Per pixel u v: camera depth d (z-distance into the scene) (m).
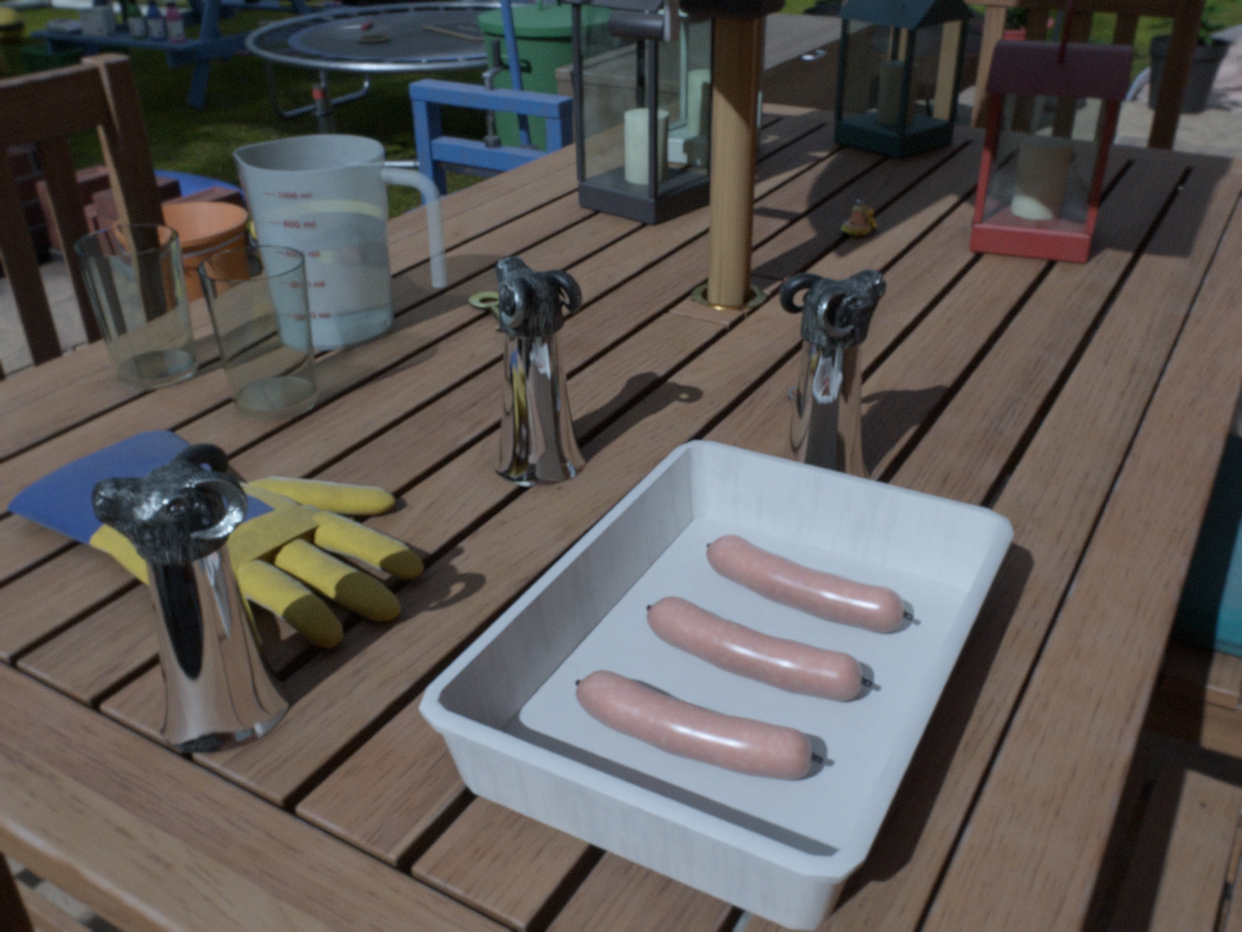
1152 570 0.663
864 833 0.432
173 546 0.499
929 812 0.507
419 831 0.501
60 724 0.562
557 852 0.490
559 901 0.481
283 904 0.468
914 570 0.656
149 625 0.630
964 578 0.642
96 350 0.952
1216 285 1.049
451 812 0.519
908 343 0.945
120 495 0.489
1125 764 0.531
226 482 0.497
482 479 0.762
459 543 0.712
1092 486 0.745
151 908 0.468
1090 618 0.625
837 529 0.671
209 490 0.505
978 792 0.530
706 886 0.468
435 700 0.500
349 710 0.568
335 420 0.838
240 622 0.536
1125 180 1.340
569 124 2.863
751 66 0.928
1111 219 1.217
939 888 0.476
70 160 1.216
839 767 0.525
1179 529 0.700
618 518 0.628
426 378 0.898
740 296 1.025
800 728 0.548
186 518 0.498
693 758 0.520
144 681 0.589
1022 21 5.213
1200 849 0.864
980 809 0.508
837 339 0.691
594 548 0.609
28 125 1.163
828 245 1.157
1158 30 6.378
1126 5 1.771
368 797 0.518
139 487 0.495
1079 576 0.660
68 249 1.240
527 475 0.753
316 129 4.641
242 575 0.631
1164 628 0.617
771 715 0.556
